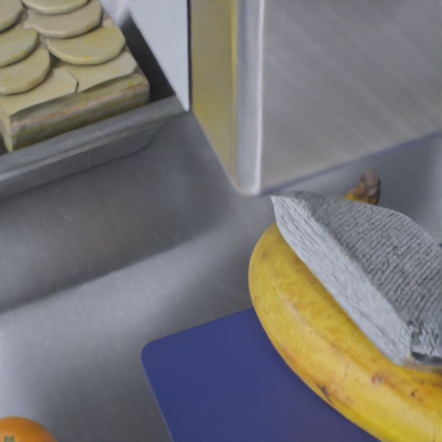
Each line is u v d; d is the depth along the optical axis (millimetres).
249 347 599
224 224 661
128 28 746
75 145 638
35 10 717
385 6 184
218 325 609
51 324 614
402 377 540
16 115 651
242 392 581
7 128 654
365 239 574
